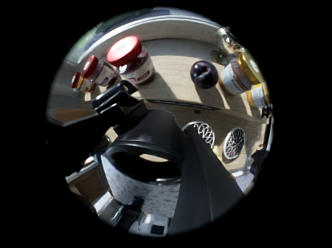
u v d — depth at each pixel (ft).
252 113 0.336
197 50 0.535
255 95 0.228
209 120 0.657
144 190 0.739
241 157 0.555
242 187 0.399
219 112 0.625
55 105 1.014
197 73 0.326
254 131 0.481
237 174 0.523
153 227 2.485
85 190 2.051
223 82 0.336
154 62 0.501
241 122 0.554
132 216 0.390
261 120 0.289
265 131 0.362
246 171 0.475
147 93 0.531
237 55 0.216
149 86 0.524
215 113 0.637
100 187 3.591
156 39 0.613
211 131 0.560
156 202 0.729
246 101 0.351
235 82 0.237
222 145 0.634
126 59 0.239
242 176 0.432
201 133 0.579
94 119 0.167
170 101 0.559
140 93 0.542
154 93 0.521
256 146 0.459
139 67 0.313
